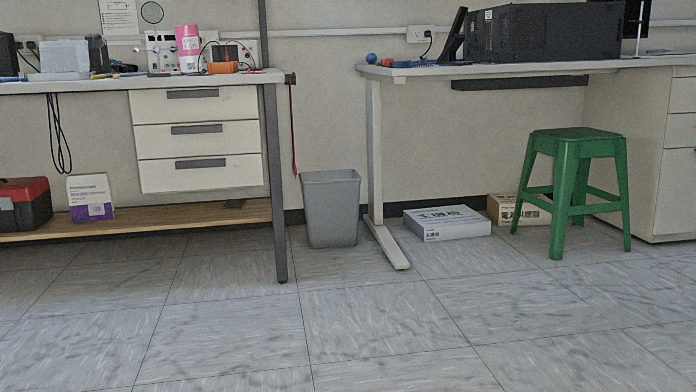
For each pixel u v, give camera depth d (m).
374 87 2.202
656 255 2.061
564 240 2.038
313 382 1.338
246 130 1.752
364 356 1.445
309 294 1.825
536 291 1.793
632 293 1.756
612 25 1.921
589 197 2.535
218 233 2.478
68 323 1.678
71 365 1.447
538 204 2.146
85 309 1.768
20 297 1.874
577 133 2.094
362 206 2.591
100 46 1.922
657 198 2.093
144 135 1.706
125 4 2.202
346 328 1.593
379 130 2.252
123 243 2.386
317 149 2.486
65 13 2.177
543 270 1.957
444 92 2.512
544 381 1.313
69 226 2.124
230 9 2.272
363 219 2.609
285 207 2.533
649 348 1.439
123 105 2.303
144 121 1.695
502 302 1.724
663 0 2.567
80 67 1.963
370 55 2.267
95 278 2.015
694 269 1.924
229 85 1.716
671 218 2.112
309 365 1.411
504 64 1.825
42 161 2.309
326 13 2.338
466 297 1.766
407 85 2.476
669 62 1.896
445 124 2.553
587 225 2.425
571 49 1.920
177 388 1.332
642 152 2.156
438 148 2.579
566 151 1.984
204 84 1.666
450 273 1.957
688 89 1.979
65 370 1.425
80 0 2.174
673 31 2.616
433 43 2.445
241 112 1.735
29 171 2.311
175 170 1.749
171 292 1.875
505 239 2.283
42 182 2.162
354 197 2.191
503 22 1.920
